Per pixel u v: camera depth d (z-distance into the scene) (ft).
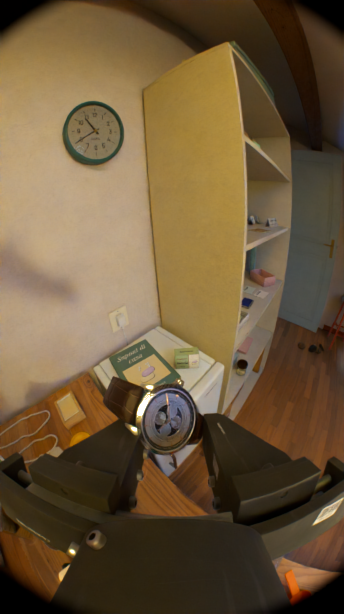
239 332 2.430
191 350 1.964
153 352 2.165
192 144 1.426
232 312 1.827
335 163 3.444
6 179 0.931
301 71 0.979
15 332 1.363
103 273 2.018
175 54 1.446
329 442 2.603
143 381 1.793
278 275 3.853
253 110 1.797
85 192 1.576
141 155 1.884
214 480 0.212
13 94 0.550
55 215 1.425
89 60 0.857
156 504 0.834
